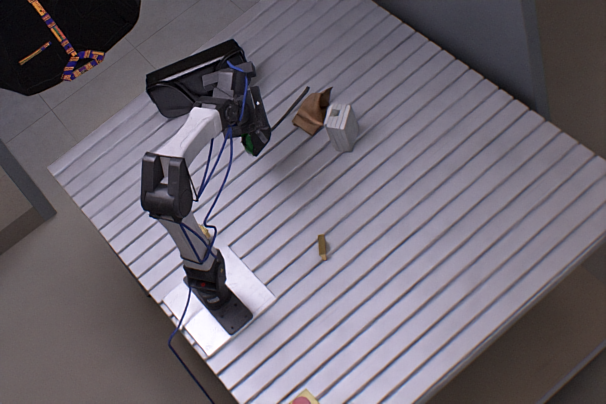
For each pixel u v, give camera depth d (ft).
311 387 7.384
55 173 9.407
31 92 13.617
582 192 7.626
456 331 7.289
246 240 8.311
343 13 9.456
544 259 7.444
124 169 9.172
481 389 8.622
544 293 7.331
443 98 8.529
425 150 8.311
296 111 8.943
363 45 9.149
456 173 8.107
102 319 11.152
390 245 7.867
